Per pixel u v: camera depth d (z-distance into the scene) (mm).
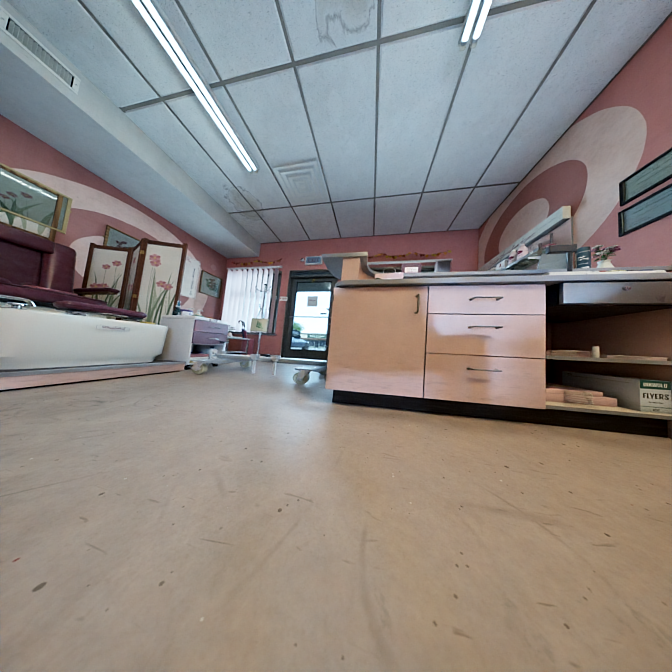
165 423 546
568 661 152
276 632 159
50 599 173
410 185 2156
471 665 147
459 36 1128
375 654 150
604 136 1301
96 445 419
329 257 989
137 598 176
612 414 612
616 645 161
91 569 196
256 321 2931
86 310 1029
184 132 1721
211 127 1670
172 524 248
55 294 1249
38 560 202
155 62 1294
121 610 168
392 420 655
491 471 395
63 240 1755
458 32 1114
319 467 380
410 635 161
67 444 418
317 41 1172
